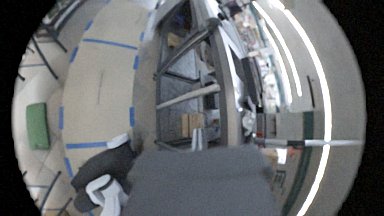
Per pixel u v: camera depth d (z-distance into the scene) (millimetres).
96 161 428
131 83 788
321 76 828
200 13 335
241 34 3477
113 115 671
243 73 493
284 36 2427
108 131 632
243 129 379
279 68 4395
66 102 364
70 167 333
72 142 390
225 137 359
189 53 1173
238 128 327
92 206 226
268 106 2952
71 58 336
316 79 1271
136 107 828
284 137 2453
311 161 1442
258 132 2385
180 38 1066
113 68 651
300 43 1419
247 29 2873
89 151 490
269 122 2961
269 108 2923
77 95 436
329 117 732
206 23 345
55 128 284
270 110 2894
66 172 293
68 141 364
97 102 570
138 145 817
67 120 372
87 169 367
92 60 493
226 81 343
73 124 411
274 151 766
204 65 1652
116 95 691
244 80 482
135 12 684
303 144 320
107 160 488
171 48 955
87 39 399
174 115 944
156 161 56
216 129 902
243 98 399
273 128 2825
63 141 329
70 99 390
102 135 591
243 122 361
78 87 436
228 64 327
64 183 245
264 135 2174
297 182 1674
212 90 360
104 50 556
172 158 58
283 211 1644
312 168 1341
